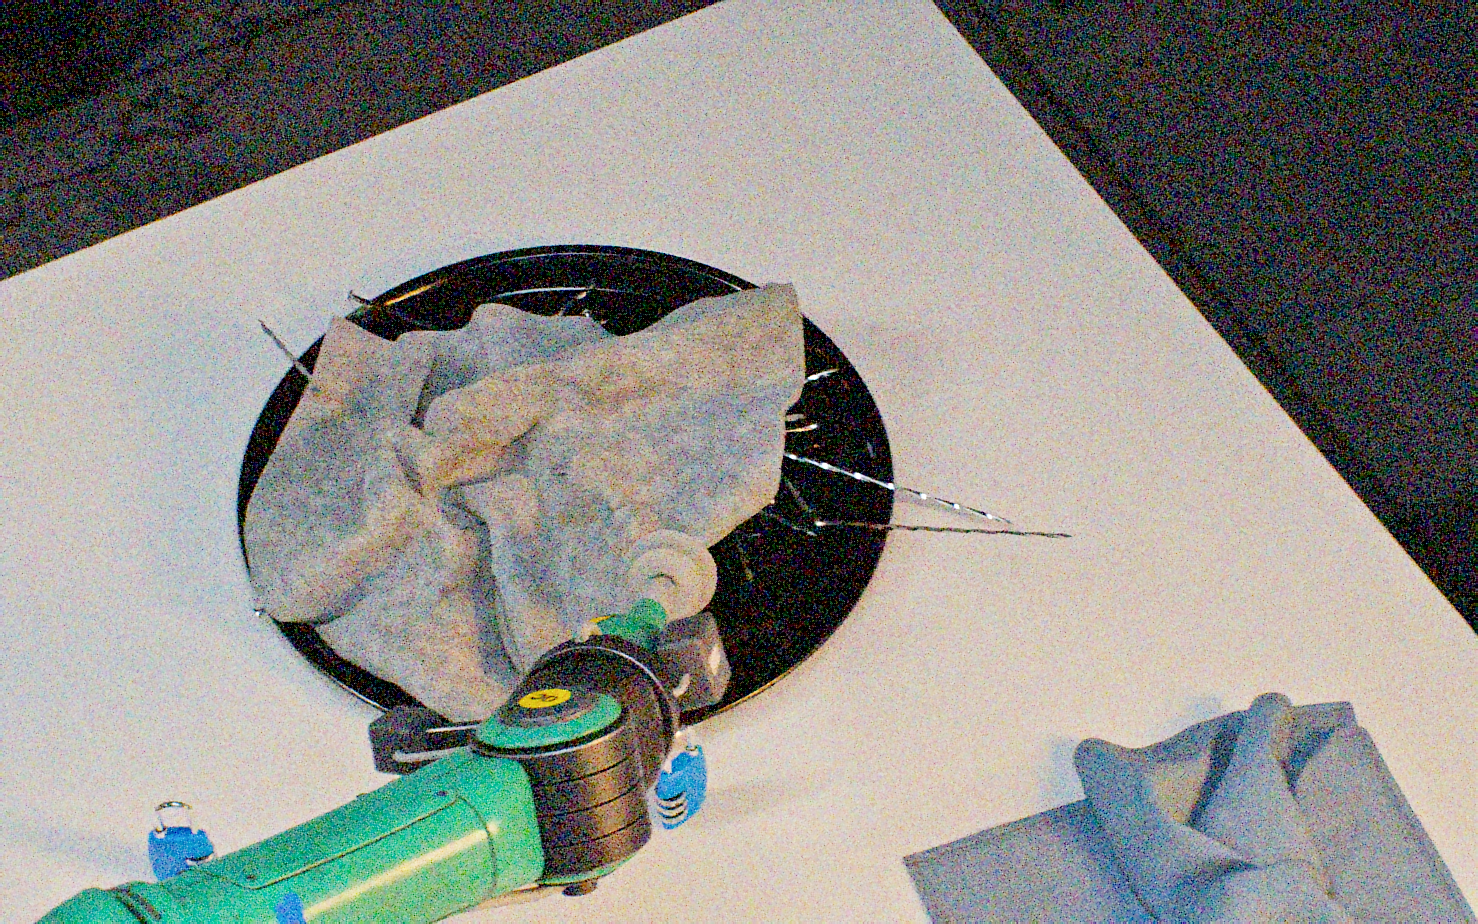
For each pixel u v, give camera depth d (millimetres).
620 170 2164
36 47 3281
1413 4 3403
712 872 1865
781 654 1939
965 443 2034
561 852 1592
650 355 1979
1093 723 1918
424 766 1713
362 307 2079
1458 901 1847
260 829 1884
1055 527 1998
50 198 3274
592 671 1660
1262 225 3237
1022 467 2024
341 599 1938
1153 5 3407
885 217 2139
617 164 2167
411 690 1901
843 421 2039
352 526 1941
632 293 2103
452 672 1906
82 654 1953
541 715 1593
